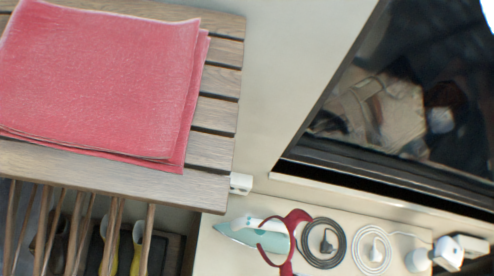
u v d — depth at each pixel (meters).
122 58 0.654
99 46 0.661
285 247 1.411
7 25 0.668
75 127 0.616
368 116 2.267
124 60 0.653
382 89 2.325
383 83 2.351
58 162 0.625
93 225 2.300
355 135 2.348
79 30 0.669
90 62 0.652
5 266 0.883
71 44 0.662
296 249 1.475
